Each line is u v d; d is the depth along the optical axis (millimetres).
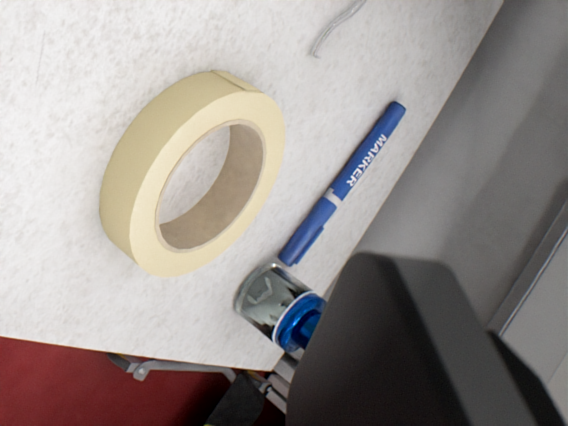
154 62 360
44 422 1822
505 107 571
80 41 328
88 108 348
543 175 535
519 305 500
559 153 532
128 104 362
